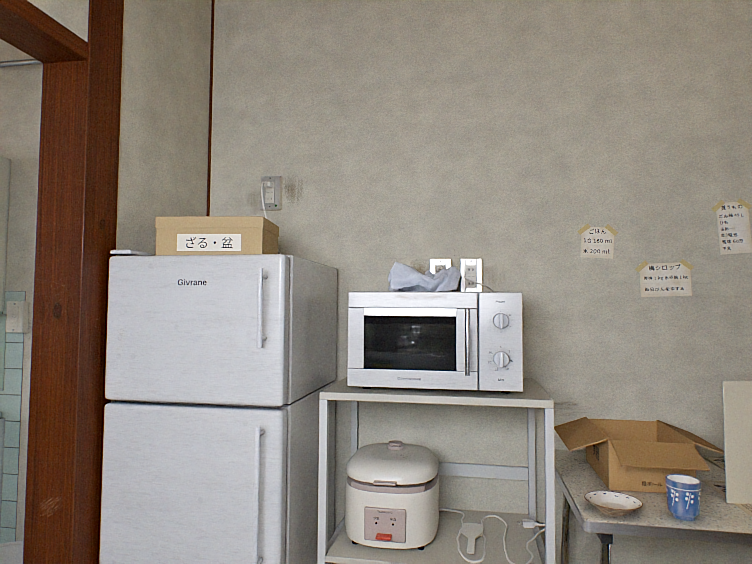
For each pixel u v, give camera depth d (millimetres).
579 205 1753
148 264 1378
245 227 1454
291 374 1369
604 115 1755
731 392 1260
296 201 1922
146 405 1365
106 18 1417
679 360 1677
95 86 1375
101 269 1396
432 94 1857
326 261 1892
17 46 1285
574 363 1730
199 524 1317
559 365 1738
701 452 1653
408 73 1876
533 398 1360
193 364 1342
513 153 1799
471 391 1467
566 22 1791
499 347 1387
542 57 1799
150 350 1364
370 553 1420
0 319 2104
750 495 1244
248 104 1974
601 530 1132
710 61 1707
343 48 1922
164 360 1356
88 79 1352
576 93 1774
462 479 1772
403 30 1887
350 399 1423
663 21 1738
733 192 1675
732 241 1668
